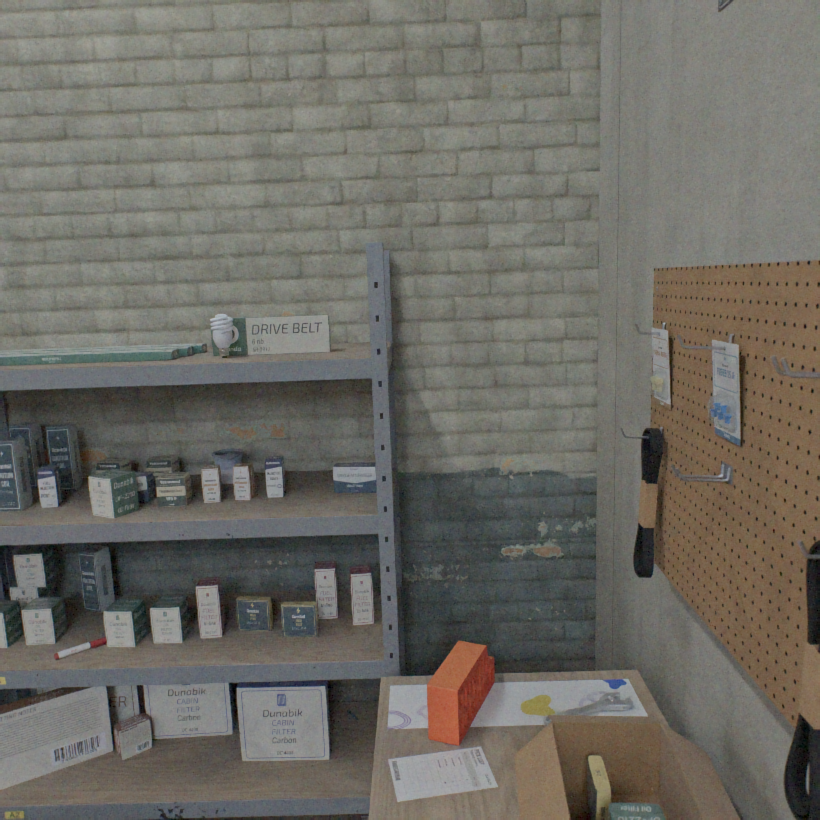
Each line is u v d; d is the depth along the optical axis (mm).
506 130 2065
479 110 2056
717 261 1291
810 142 978
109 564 2200
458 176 2091
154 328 2167
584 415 2204
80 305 2158
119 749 2094
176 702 2171
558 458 2227
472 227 2111
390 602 1819
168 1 2014
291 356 1802
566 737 1299
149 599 2258
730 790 1309
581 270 2132
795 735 878
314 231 2119
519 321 2156
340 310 2153
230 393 2201
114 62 2044
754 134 1136
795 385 931
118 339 2172
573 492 2246
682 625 1528
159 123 2068
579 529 2265
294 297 2149
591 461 2227
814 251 977
